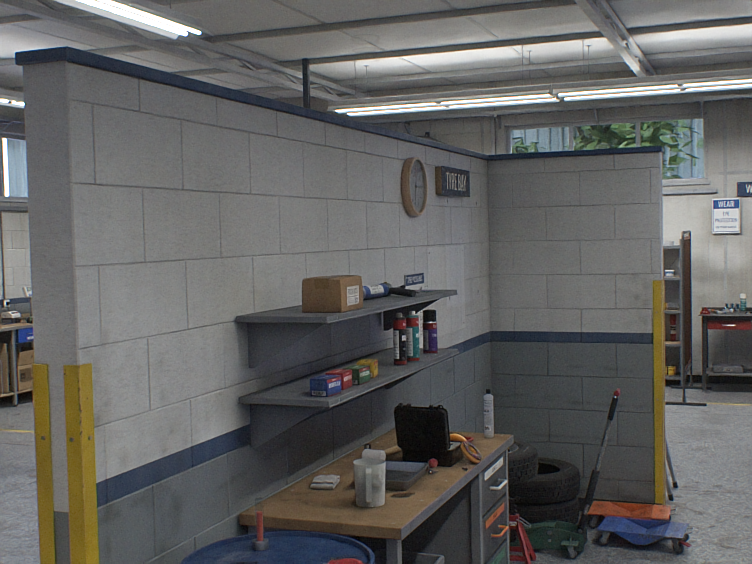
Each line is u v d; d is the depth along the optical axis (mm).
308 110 3939
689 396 10717
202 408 3209
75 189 2620
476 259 6285
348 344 4340
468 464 4050
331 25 8755
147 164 2927
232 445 3388
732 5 8422
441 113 12613
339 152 4257
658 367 6217
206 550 3051
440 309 5577
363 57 10261
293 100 13351
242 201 3462
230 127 3386
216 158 3297
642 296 6233
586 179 6320
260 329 3454
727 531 5942
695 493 6807
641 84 9508
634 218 6225
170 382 3036
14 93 9513
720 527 6024
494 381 6611
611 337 6316
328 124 4151
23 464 8192
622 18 8837
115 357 2779
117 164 2791
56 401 2662
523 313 6514
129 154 2844
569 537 5559
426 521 4282
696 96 11492
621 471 6339
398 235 4943
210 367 3256
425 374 5326
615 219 6268
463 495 4215
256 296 3554
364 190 4523
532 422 6532
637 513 6142
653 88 9703
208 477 3241
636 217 6220
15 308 11938
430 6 8192
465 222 6058
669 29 9157
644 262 6218
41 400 2675
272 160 3674
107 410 2744
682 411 9853
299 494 3642
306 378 3817
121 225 2808
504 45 9722
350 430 4356
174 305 3058
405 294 4178
